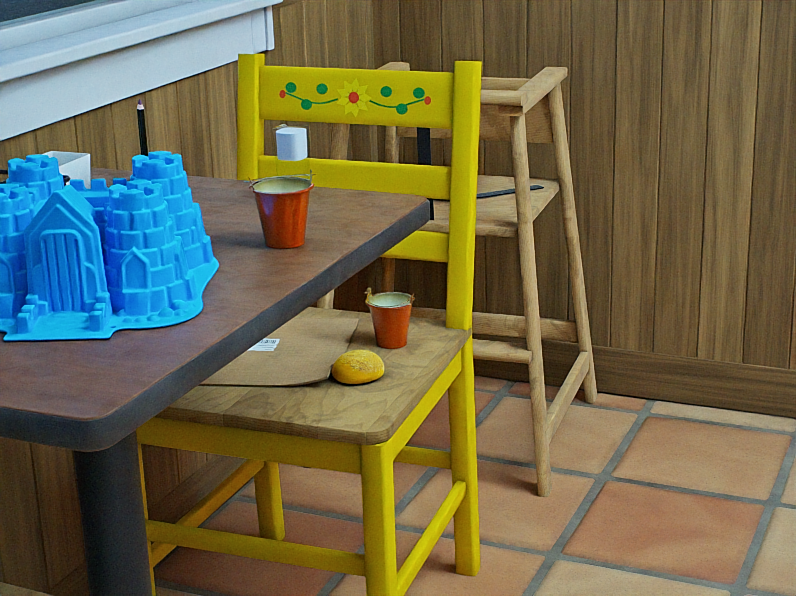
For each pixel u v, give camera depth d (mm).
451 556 2451
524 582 2364
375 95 2205
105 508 1685
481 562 2428
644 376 3057
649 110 2870
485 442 2885
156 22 2232
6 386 1268
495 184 2862
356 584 2372
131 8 2302
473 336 3192
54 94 2046
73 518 2218
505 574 2389
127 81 2211
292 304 1497
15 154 1994
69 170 1853
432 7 2985
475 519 2354
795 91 2744
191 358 1323
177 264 1444
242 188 1905
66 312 1419
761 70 2757
